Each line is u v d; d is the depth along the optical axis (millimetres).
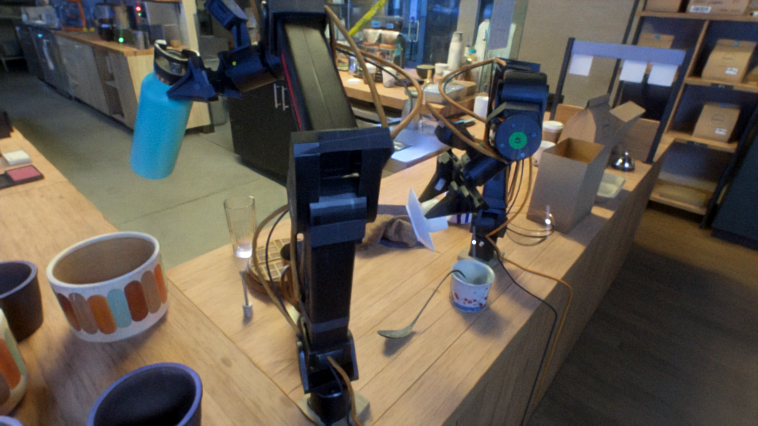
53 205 1075
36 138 4194
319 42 445
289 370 695
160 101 585
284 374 688
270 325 787
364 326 794
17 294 632
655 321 2100
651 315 2140
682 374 1802
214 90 533
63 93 5708
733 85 2624
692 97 3054
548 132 1731
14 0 7143
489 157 625
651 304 2219
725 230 2794
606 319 2100
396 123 2063
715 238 2887
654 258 2627
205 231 2713
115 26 4043
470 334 786
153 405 526
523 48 3758
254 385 609
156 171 705
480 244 965
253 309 825
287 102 2952
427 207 682
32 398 576
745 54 2617
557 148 1199
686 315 2150
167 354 654
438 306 854
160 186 3298
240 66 559
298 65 416
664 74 1567
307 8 463
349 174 417
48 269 629
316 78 410
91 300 610
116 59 3920
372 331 783
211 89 533
